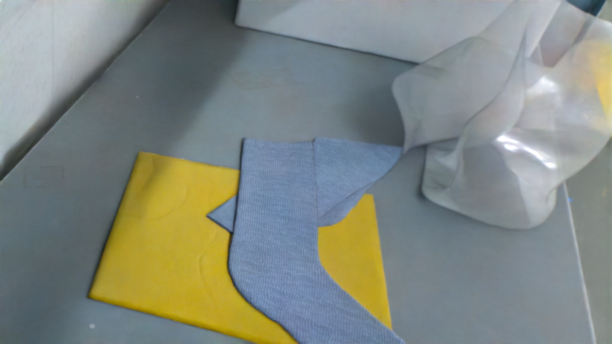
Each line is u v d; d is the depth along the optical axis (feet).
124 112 2.666
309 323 1.740
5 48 2.237
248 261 1.928
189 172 2.315
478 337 1.720
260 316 1.777
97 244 2.024
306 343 1.688
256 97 2.748
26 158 2.409
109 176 2.311
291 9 3.127
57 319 1.782
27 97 2.518
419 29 2.873
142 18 3.568
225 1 3.608
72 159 2.400
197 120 2.607
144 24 3.636
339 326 1.726
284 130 2.538
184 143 2.475
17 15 2.245
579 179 3.475
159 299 1.831
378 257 1.959
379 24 2.950
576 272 1.905
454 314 1.783
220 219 2.086
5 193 2.240
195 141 2.485
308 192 2.154
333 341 1.692
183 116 2.634
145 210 2.148
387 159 2.276
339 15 3.022
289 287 1.847
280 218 2.067
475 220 2.094
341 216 2.092
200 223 2.093
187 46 3.158
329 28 3.080
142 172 2.323
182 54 3.088
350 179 2.237
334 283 1.856
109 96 2.775
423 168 2.323
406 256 1.966
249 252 1.955
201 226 2.081
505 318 1.770
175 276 1.903
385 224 2.084
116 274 1.911
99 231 2.073
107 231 2.073
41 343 1.717
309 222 2.043
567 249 1.982
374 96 2.738
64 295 1.853
